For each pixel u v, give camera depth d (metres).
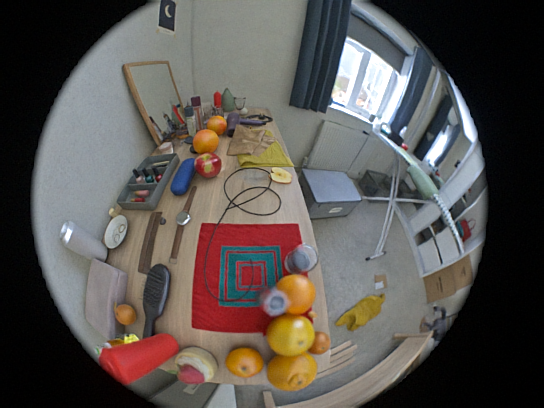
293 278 0.191
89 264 0.146
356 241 1.095
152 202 0.294
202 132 0.399
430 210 0.770
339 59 0.498
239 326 0.177
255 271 0.250
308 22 0.298
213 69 0.677
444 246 0.471
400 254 0.974
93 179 0.193
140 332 0.114
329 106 0.927
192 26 0.305
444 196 0.538
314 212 1.116
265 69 0.717
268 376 0.086
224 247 0.275
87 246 0.127
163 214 0.306
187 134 0.554
